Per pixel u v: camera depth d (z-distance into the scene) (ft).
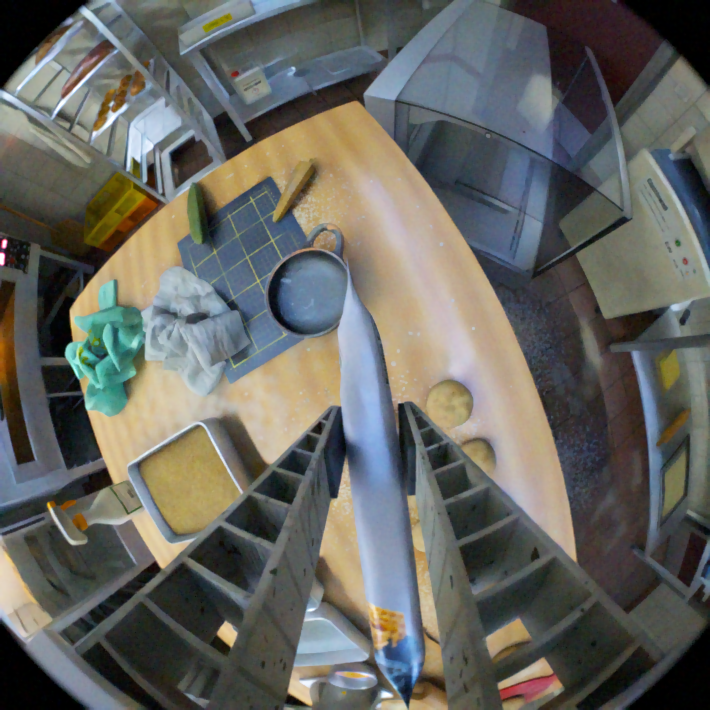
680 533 2.640
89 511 1.002
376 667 1.238
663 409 2.913
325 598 1.296
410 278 1.287
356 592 1.277
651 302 2.315
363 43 3.585
